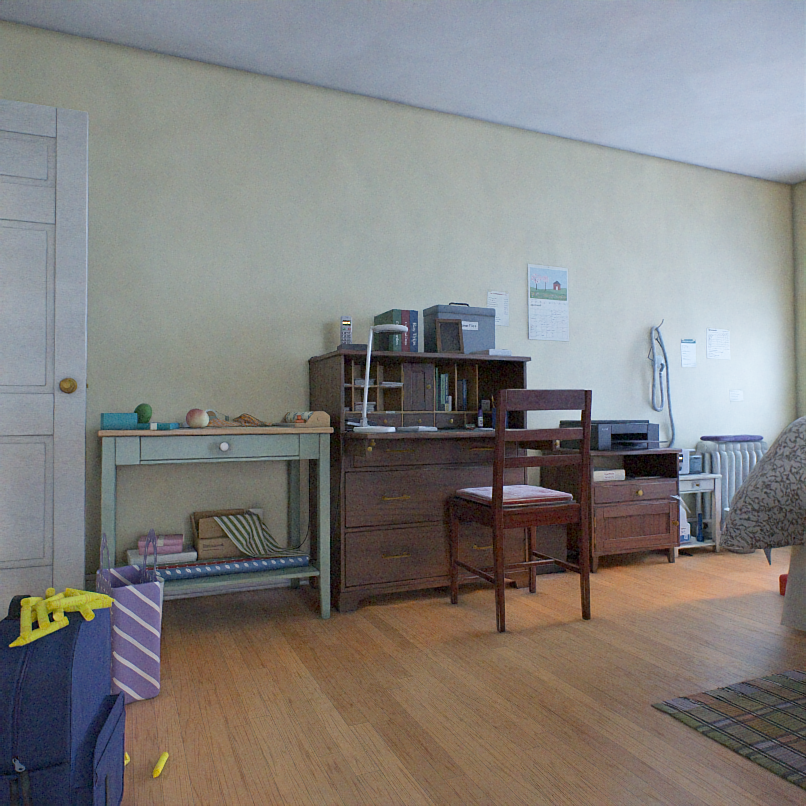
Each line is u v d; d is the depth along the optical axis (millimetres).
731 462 3980
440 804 1329
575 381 3774
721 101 3357
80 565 2515
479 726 1661
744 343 4353
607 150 3913
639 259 3995
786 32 2753
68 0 2518
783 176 4423
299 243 3124
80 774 1110
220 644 2269
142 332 2828
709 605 2702
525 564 2663
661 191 4083
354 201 3244
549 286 3711
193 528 2700
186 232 2913
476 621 2508
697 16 2639
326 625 2469
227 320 2977
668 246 4096
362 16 2628
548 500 2518
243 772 1452
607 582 3081
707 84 3184
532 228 3677
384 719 1702
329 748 1555
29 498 2459
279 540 3049
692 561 3512
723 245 4295
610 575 3215
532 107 3412
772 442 4441
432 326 3165
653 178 4058
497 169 3592
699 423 4167
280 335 3075
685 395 4124
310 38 2779
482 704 1788
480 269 3531
